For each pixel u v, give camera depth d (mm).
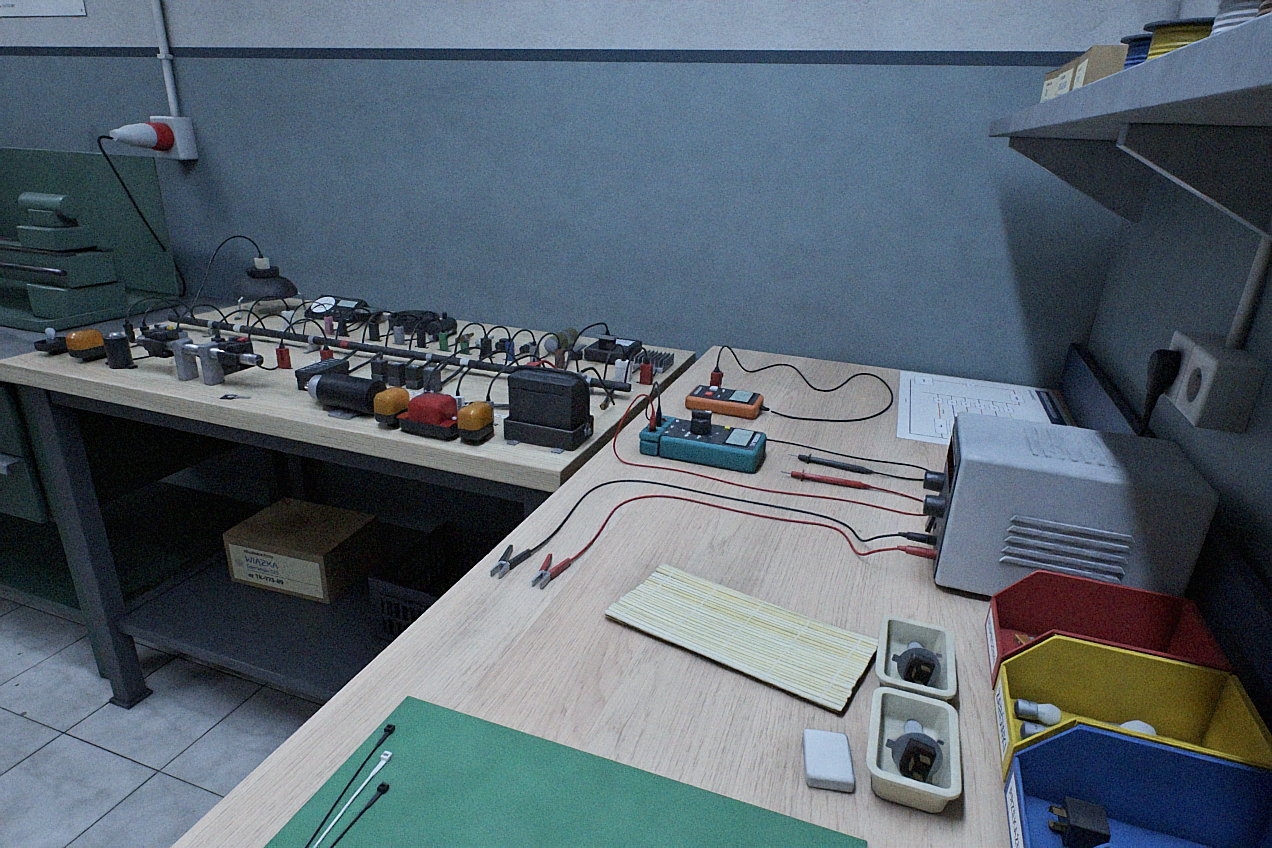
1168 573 730
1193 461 914
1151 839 530
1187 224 1070
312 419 1279
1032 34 1369
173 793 1607
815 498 1026
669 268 1754
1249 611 656
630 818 531
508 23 1690
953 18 1402
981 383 1557
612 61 1640
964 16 1395
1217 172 512
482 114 1784
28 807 1561
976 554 789
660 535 914
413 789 547
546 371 1221
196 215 2191
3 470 1685
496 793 546
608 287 1823
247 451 2454
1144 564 735
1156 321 1130
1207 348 830
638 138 1677
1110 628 722
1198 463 898
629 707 638
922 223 1537
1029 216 1468
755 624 742
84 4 2072
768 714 636
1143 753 521
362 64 1847
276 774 558
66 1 2087
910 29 1431
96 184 2085
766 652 699
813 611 779
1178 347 893
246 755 1711
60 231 1866
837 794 561
